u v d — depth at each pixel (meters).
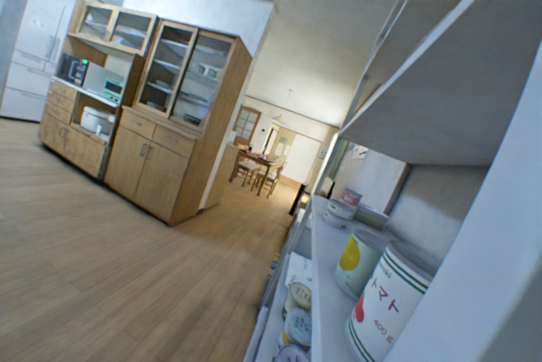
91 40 1.717
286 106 5.694
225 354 0.829
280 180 6.182
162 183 1.566
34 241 0.940
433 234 0.568
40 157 1.749
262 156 3.610
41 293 0.736
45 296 0.734
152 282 1.034
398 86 0.300
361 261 0.247
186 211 1.767
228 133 1.947
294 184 6.085
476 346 0.051
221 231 1.863
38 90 2.398
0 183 1.197
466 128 0.332
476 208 0.072
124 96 1.642
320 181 0.962
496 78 0.195
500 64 0.176
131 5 2.164
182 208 1.681
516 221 0.055
